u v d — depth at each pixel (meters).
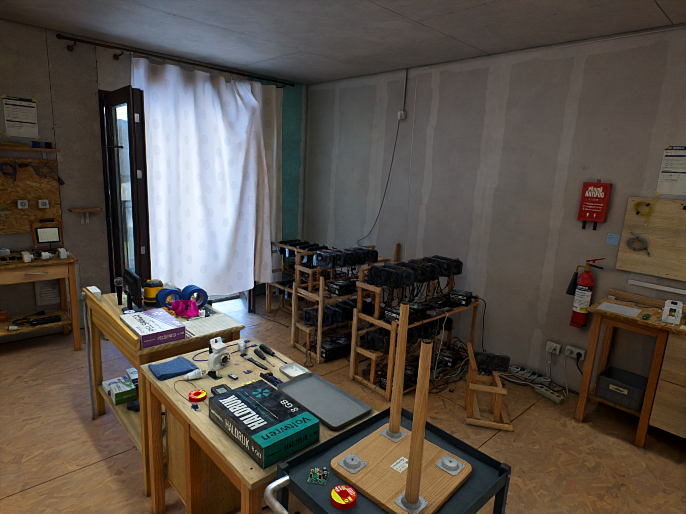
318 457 1.233
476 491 1.133
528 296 3.444
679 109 2.630
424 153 4.031
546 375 3.404
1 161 3.323
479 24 2.772
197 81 4.006
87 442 2.405
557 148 3.167
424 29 2.926
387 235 4.476
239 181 4.269
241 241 4.267
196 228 4.331
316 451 1.242
